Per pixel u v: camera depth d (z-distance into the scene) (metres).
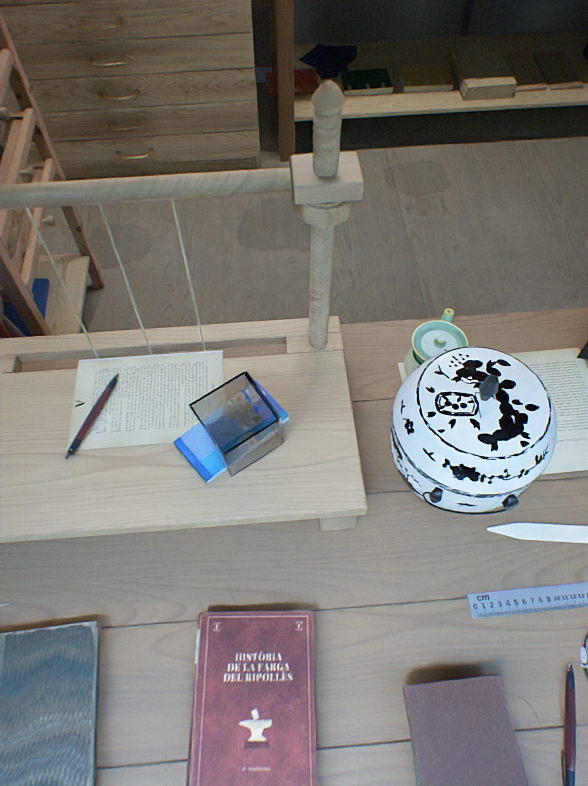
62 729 0.656
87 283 2.232
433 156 2.590
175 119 2.294
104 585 0.760
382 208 2.425
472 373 0.705
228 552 0.780
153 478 0.764
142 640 0.725
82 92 2.179
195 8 1.973
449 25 2.742
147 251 2.314
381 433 0.869
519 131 2.674
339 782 0.647
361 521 0.800
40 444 0.791
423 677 0.700
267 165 2.572
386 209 2.421
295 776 0.631
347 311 2.148
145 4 1.952
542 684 0.695
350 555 0.776
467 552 0.777
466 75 2.469
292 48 2.183
